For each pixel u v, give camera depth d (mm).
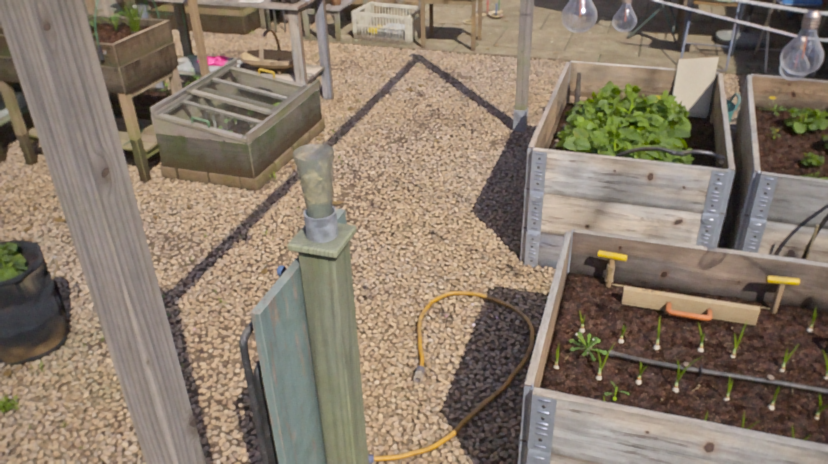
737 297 2285
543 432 1763
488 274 3111
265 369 1285
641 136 3085
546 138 3311
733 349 2079
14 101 3967
